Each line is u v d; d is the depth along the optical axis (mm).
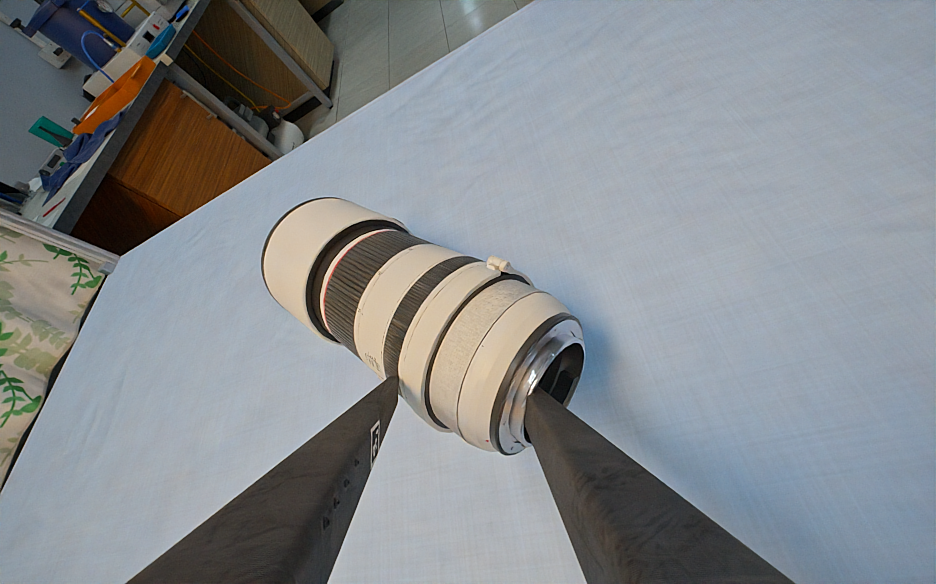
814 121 240
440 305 162
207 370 427
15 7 1550
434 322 159
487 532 220
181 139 1282
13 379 591
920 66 226
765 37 285
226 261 526
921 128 211
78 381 573
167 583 58
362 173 465
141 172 1121
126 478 406
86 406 524
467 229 338
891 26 245
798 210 221
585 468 92
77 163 1054
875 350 179
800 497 168
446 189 377
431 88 481
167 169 1199
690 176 262
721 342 209
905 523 151
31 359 622
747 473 180
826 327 191
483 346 149
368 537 252
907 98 221
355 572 245
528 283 199
